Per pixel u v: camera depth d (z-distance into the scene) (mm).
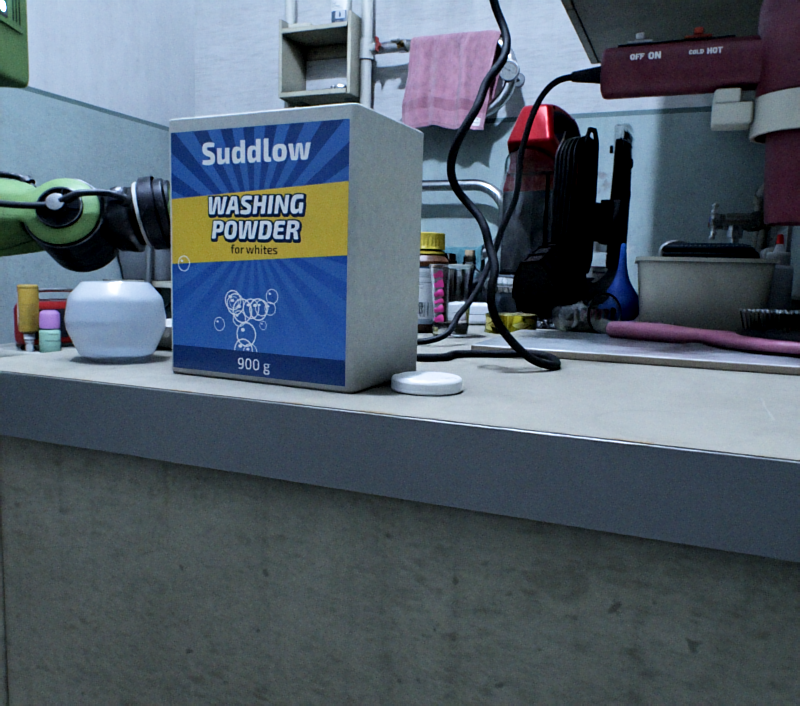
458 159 2076
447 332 629
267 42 2280
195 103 2408
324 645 362
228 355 404
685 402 376
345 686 360
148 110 2212
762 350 573
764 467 264
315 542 358
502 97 1920
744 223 1481
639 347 602
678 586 292
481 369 484
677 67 584
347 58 2022
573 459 291
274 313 387
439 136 2091
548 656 317
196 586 391
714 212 1505
